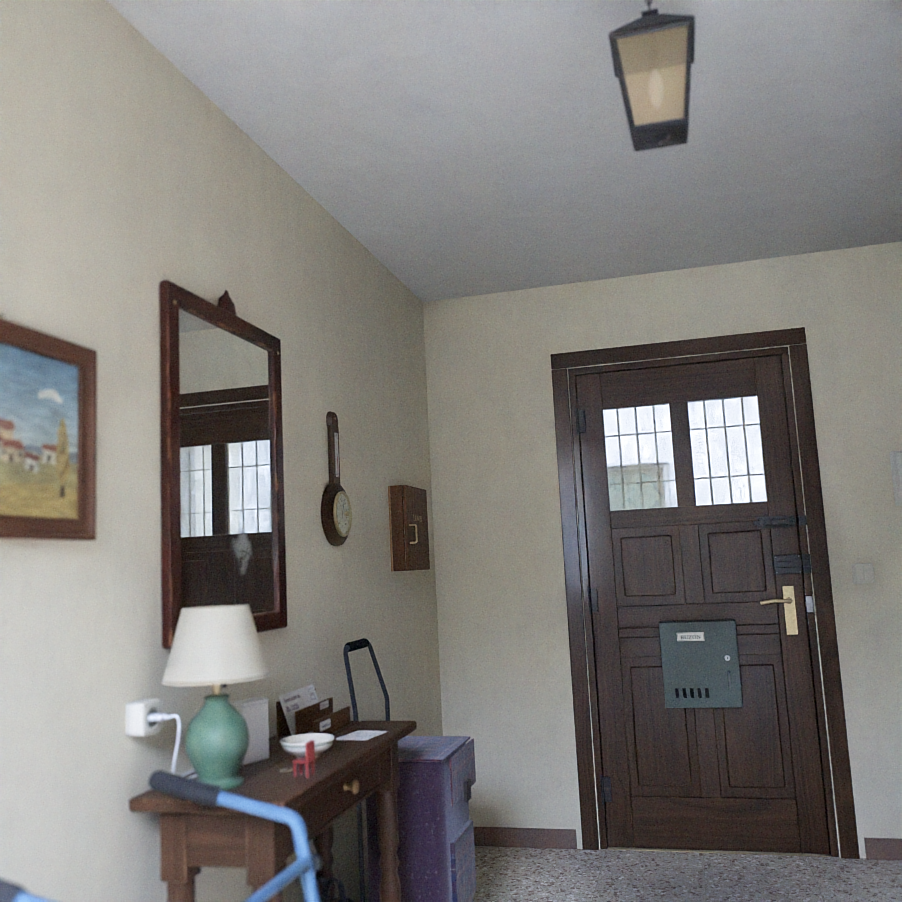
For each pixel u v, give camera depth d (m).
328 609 2.901
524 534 4.070
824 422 3.789
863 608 3.668
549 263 3.855
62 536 1.656
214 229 2.365
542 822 3.904
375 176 2.920
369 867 2.666
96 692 1.750
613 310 4.080
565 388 4.083
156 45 2.147
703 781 3.756
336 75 2.314
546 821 3.900
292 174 2.876
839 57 2.344
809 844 3.625
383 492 3.530
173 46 2.154
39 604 1.617
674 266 3.976
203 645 1.823
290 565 2.651
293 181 2.906
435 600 4.124
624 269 3.984
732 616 3.800
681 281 4.014
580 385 4.084
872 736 3.606
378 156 2.779
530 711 3.972
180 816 1.806
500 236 3.509
